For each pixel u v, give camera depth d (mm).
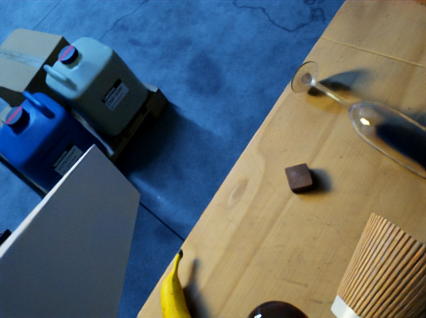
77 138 1713
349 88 714
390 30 748
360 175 625
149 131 1976
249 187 684
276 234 625
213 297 611
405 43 721
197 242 667
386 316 457
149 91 1967
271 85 1841
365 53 741
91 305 89
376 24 767
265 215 647
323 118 701
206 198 1655
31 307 76
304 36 1926
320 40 797
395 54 717
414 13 749
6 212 2057
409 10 757
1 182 2194
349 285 490
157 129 1963
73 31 2750
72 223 106
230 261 630
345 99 705
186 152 1820
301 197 641
